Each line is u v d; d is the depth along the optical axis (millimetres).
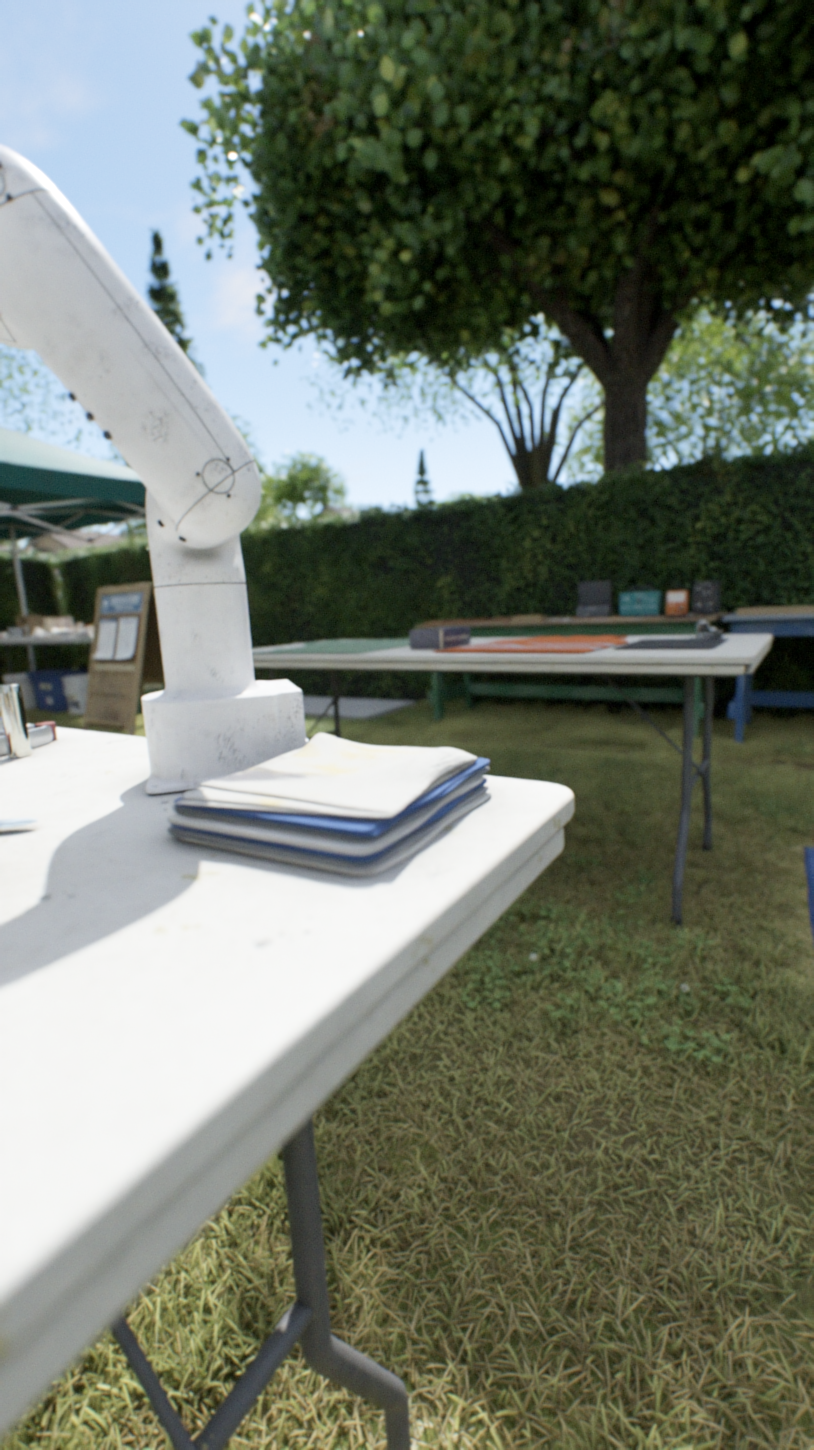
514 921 1786
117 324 411
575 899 1881
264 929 304
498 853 382
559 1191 955
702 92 3605
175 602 549
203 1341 791
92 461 5498
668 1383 727
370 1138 1057
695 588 3934
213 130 3937
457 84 3449
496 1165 1018
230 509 467
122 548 7438
